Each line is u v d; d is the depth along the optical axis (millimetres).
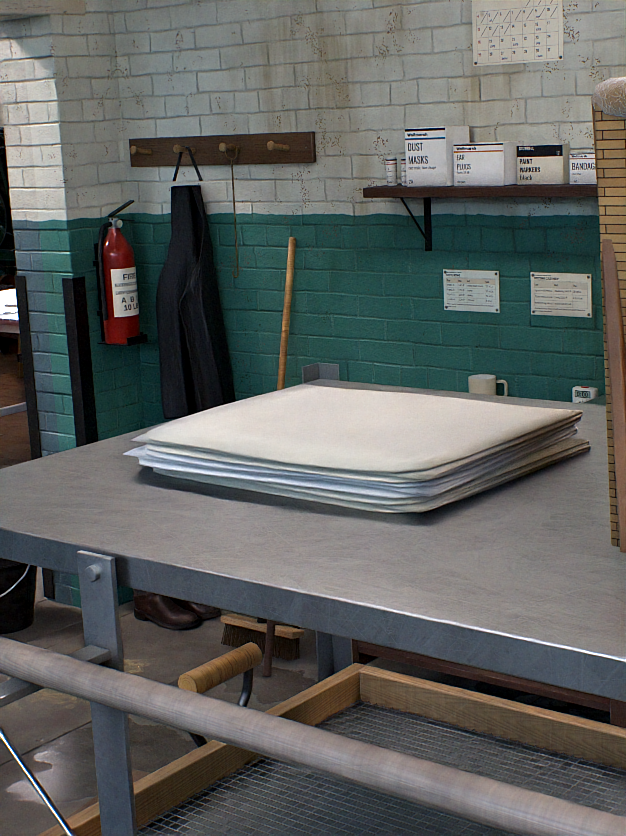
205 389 5058
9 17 4926
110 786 1233
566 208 4189
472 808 869
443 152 4215
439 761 1716
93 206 5163
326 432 1425
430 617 1006
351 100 4585
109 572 1180
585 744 1702
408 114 4463
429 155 4247
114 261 5095
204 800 1660
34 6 4865
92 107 5117
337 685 1866
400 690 1863
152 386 5399
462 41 4295
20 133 5137
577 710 4305
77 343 5156
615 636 952
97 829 1545
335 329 4805
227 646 4969
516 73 4204
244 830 1586
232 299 5065
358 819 1597
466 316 4474
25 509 1341
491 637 975
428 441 1360
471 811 870
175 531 1245
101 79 5138
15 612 5194
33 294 5262
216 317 5050
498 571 1095
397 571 1107
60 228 5101
